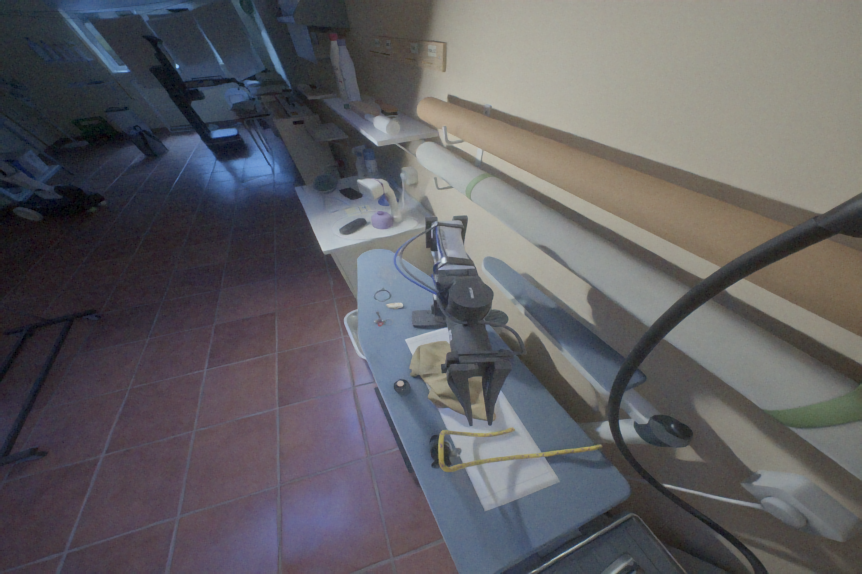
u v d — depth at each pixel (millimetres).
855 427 275
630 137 424
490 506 538
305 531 1121
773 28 271
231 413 1468
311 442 1353
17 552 1109
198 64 3834
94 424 1454
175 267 2363
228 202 3161
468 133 632
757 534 540
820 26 249
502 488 557
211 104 5162
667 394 579
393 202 1225
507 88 588
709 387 492
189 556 1081
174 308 2022
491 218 872
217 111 5279
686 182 387
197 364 1685
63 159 4415
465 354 331
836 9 239
